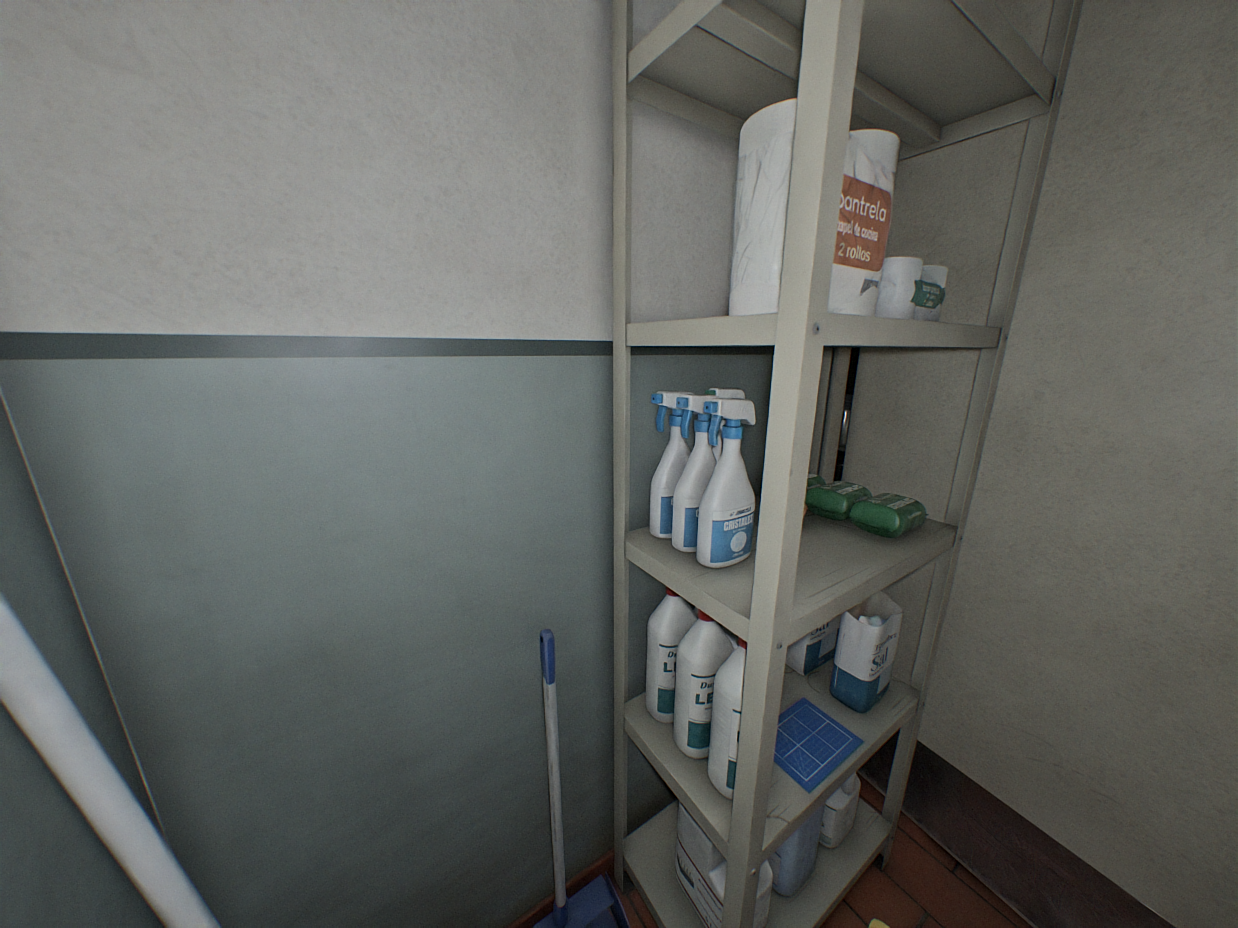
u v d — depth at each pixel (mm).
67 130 383
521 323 648
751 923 681
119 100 395
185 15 406
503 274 619
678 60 607
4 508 375
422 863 757
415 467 609
